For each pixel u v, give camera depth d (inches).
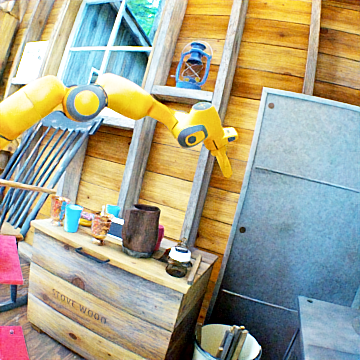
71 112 28.05
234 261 46.66
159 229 41.96
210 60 57.09
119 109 32.89
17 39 82.32
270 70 52.49
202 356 34.50
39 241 40.43
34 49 70.85
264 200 45.41
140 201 61.41
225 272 47.11
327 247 41.19
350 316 20.86
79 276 37.33
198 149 57.27
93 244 38.25
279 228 44.28
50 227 40.17
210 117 37.36
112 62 126.58
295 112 44.07
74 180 65.82
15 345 34.79
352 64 46.37
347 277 39.51
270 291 44.11
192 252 45.85
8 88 72.67
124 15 114.44
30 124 28.24
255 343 38.34
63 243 38.56
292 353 21.35
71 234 39.84
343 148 40.98
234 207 54.08
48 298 39.59
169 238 58.69
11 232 43.60
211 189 55.89
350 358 14.06
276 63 52.07
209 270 44.59
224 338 37.85
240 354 39.98
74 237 38.92
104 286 35.75
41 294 40.19
